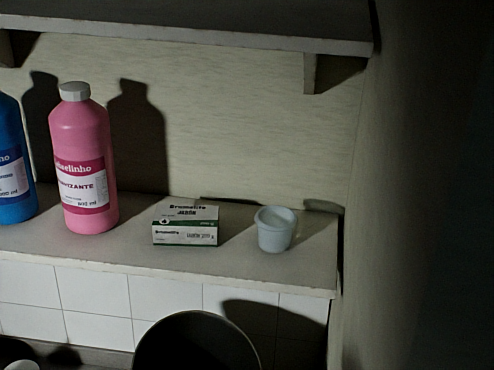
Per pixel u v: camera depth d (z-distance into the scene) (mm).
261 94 888
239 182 978
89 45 885
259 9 723
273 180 967
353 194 823
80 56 896
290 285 820
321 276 838
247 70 871
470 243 271
